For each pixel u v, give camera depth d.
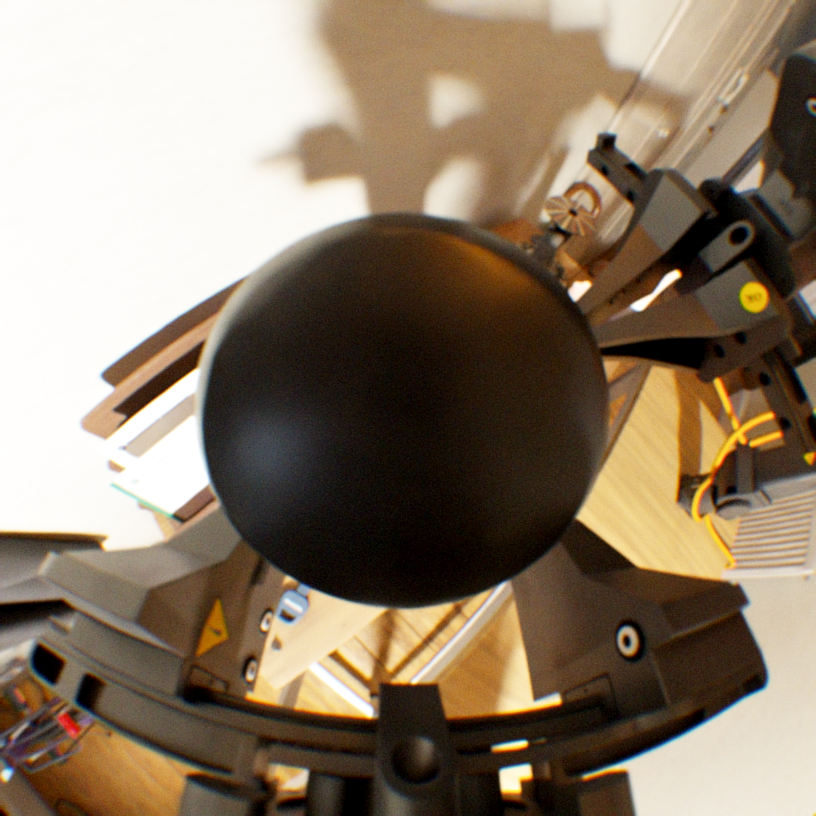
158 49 0.089
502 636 0.281
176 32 0.086
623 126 0.555
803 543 0.513
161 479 0.236
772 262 0.070
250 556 0.064
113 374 0.263
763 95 0.842
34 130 0.068
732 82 0.607
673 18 0.227
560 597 0.065
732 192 0.073
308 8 0.119
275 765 0.284
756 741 0.234
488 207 0.540
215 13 0.090
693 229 0.083
